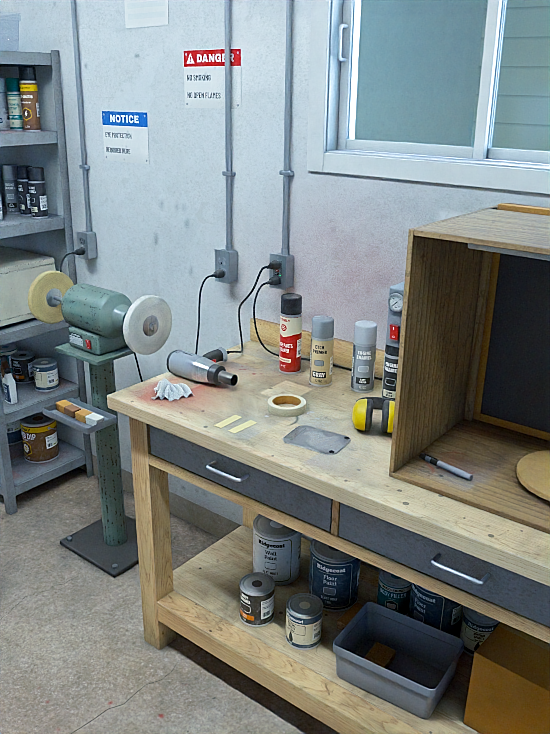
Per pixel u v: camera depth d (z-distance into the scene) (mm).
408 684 1815
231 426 1853
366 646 2080
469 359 1820
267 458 1696
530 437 1789
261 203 2324
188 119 2419
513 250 1342
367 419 1783
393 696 1868
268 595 2131
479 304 1770
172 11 2333
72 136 2819
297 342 2171
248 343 2463
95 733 2017
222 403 1988
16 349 3342
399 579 2192
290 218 2268
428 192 1954
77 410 2572
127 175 2682
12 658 2281
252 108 2242
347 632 2003
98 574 2695
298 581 2364
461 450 1719
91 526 2958
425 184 1953
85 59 2652
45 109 2878
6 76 2980
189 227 2555
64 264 3082
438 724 1823
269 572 2327
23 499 3179
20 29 2840
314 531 1735
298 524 1762
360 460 1692
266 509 1819
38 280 2603
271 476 1775
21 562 2753
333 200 2151
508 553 1357
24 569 2713
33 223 2827
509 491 1542
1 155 3156
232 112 2295
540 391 1754
